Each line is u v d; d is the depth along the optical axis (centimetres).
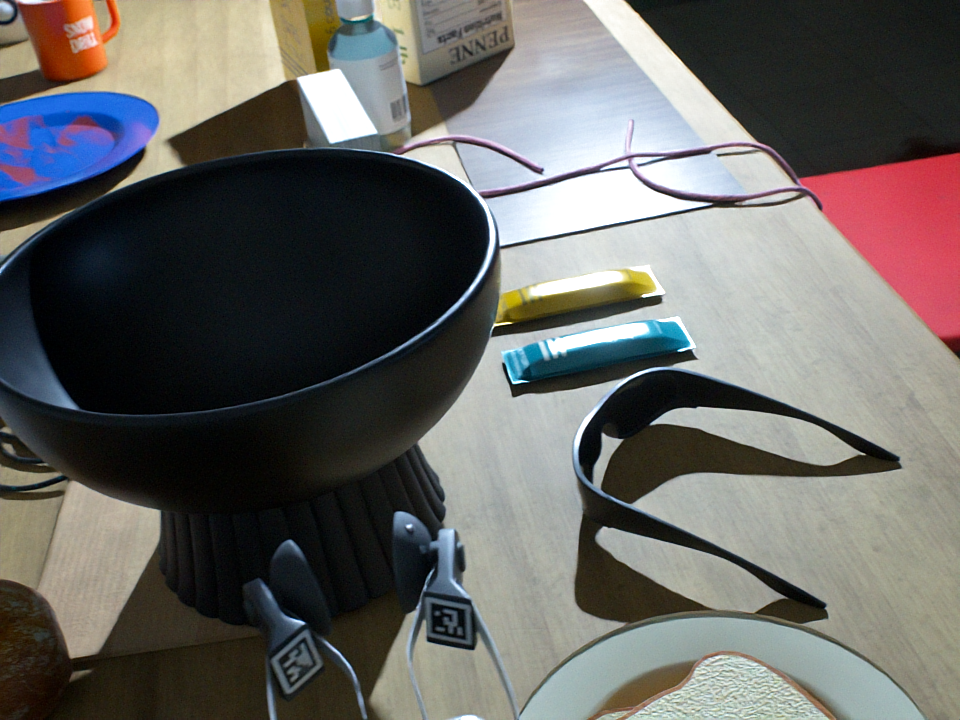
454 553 48.6
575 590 70.8
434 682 66.5
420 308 74.8
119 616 72.7
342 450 59.2
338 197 78.7
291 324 78.6
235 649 70.1
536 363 87.5
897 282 147.2
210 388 75.9
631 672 63.4
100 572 76.0
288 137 127.5
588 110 124.0
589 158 115.2
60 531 79.6
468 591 71.7
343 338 77.3
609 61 133.8
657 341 88.2
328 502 68.5
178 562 72.7
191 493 59.2
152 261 77.9
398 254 77.0
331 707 65.9
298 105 134.2
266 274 79.6
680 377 81.1
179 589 72.9
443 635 47.6
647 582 70.7
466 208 71.5
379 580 71.3
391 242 77.4
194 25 160.0
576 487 78.1
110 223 76.3
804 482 76.1
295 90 137.6
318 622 48.0
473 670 66.9
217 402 75.2
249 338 78.3
